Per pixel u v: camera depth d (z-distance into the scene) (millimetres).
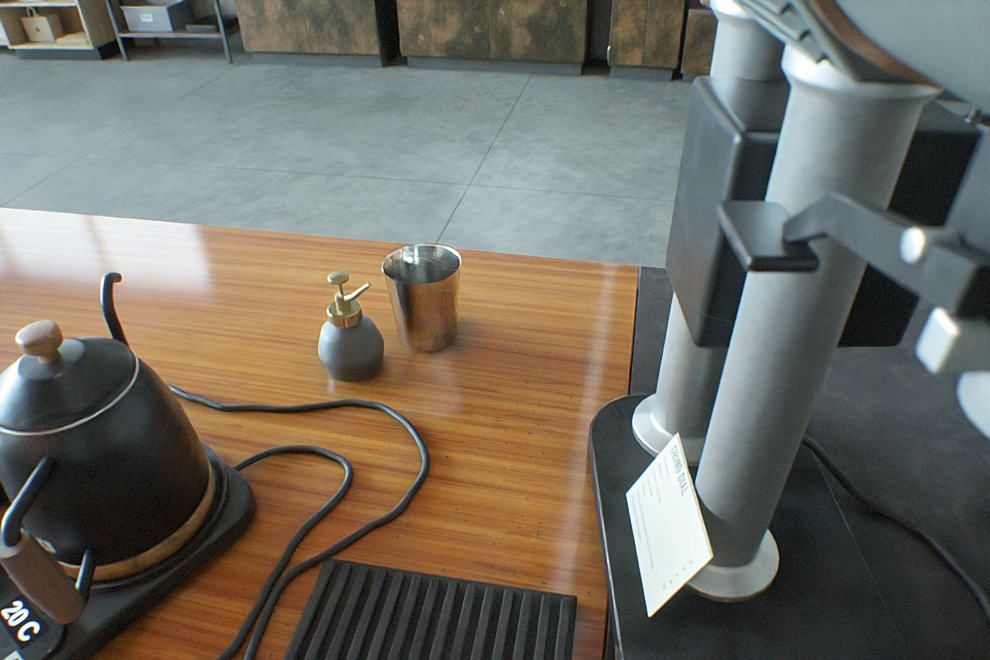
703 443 519
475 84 4211
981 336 146
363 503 525
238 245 850
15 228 905
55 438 388
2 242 875
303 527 501
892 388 616
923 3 131
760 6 240
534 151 3344
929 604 445
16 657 399
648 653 401
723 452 378
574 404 609
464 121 3696
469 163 3244
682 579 399
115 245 859
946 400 601
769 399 340
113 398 404
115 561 438
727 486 388
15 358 678
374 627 437
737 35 348
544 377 639
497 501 525
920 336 676
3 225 914
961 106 3813
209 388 636
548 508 518
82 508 407
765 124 302
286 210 2896
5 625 415
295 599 461
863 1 162
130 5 4801
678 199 397
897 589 455
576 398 615
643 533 457
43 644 406
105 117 3929
